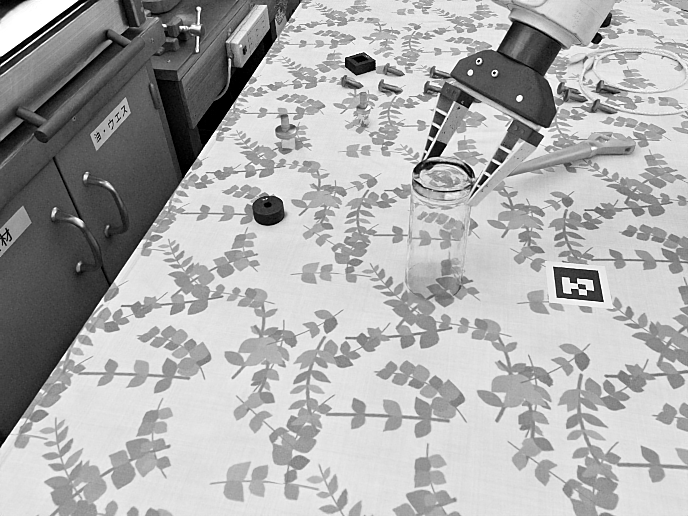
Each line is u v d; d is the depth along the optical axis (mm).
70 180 841
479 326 635
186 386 593
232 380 596
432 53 1103
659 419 550
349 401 574
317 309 660
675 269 685
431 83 1021
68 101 757
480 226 751
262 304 669
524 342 618
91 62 876
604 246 717
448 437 543
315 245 736
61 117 735
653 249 710
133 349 629
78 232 873
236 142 910
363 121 923
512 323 636
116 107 928
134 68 931
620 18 1179
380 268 703
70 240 857
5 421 774
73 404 584
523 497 502
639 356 600
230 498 510
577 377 585
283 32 1193
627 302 652
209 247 740
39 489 523
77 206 864
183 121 1153
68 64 799
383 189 813
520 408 562
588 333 623
